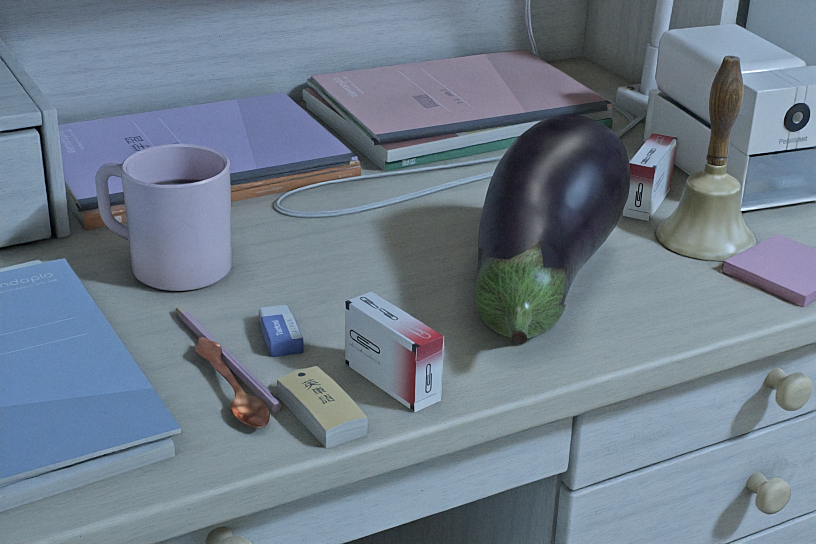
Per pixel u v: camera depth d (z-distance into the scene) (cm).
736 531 109.2
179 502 76.3
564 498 97.9
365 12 133.8
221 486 77.5
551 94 129.2
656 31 129.7
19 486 75.4
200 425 83.0
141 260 97.6
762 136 109.4
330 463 80.5
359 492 86.2
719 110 102.1
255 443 81.4
